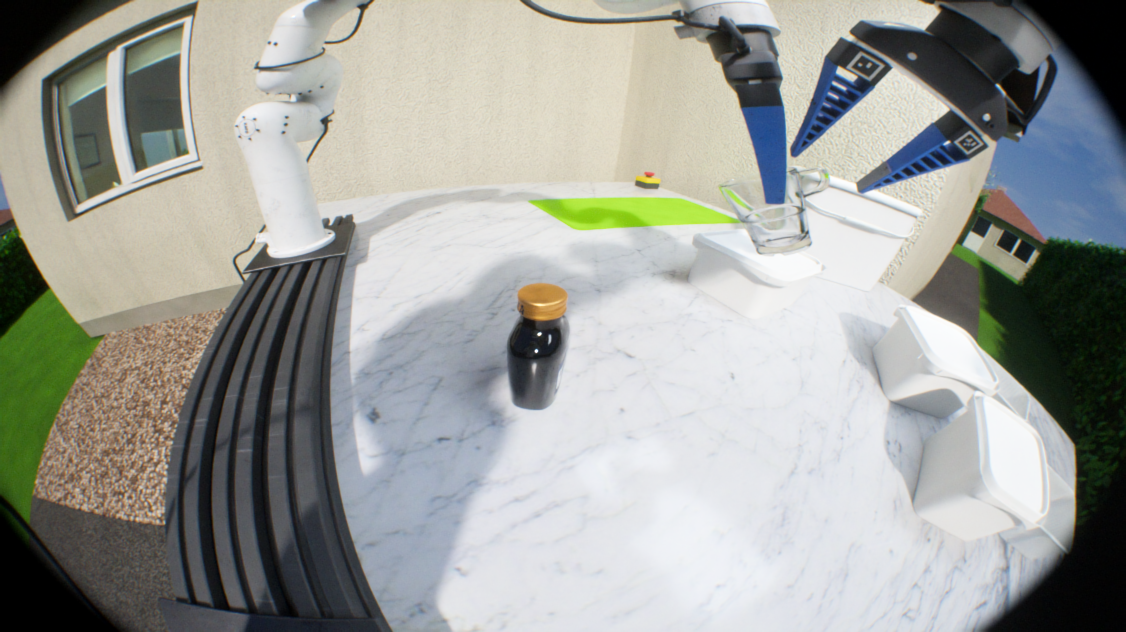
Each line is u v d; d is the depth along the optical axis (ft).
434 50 3.015
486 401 0.914
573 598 0.389
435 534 0.523
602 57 3.798
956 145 0.282
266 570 0.262
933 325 0.888
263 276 1.259
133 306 3.277
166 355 3.123
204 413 0.571
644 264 1.802
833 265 1.751
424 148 4.155
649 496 0.647
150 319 3.644
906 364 0.832
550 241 2.020
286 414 0.650
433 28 2.716
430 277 1.546
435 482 0.657
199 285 3.896
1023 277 12.426
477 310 1.323
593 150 5.138
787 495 0.599
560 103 4.291
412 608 0.323
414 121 3.781
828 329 1.314
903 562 0.253
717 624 0.275
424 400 0.895
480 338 1.169
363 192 4.279
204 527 0.295
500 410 0.888
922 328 0.863
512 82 3.790
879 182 0.538
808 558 0.398
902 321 0.971
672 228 2.446
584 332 1.234
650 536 0.540
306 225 1.411
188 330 3.733
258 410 0.647
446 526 0.547
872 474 0.593
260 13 1.414
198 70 1.635
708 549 0.488
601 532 0.557
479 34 3.003
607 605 0.368
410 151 4.108
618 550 0.509
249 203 3.543
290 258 1.399
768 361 1.109
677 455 0.759
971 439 0.396
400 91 3.350
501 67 3.543
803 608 0.250
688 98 3.455
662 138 4.245
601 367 1.069
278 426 0.607
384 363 1.015
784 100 2.328
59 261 1.703
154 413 2.185
